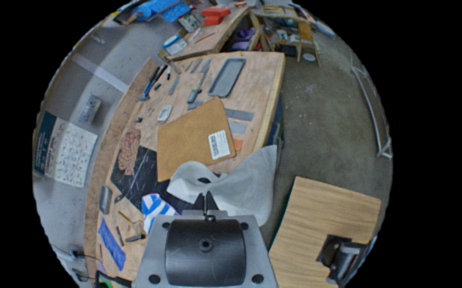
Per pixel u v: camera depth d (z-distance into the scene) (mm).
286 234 318
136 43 574
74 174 530
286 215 333
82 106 485
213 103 460
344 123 936
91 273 574
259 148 365
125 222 533
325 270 225
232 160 390
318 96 1110
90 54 374
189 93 543
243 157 378
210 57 562
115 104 649
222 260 55
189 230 66
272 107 375
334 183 904
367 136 771
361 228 204
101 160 654
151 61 703
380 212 492
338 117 977
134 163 583
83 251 571
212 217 73
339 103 983
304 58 1252
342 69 964
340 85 984
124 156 636
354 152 847
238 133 402
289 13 647
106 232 598
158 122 581
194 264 54
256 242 79
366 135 779
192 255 56
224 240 61
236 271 53
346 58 899
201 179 416
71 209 522
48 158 357
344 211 255
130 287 59
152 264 62
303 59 1257
